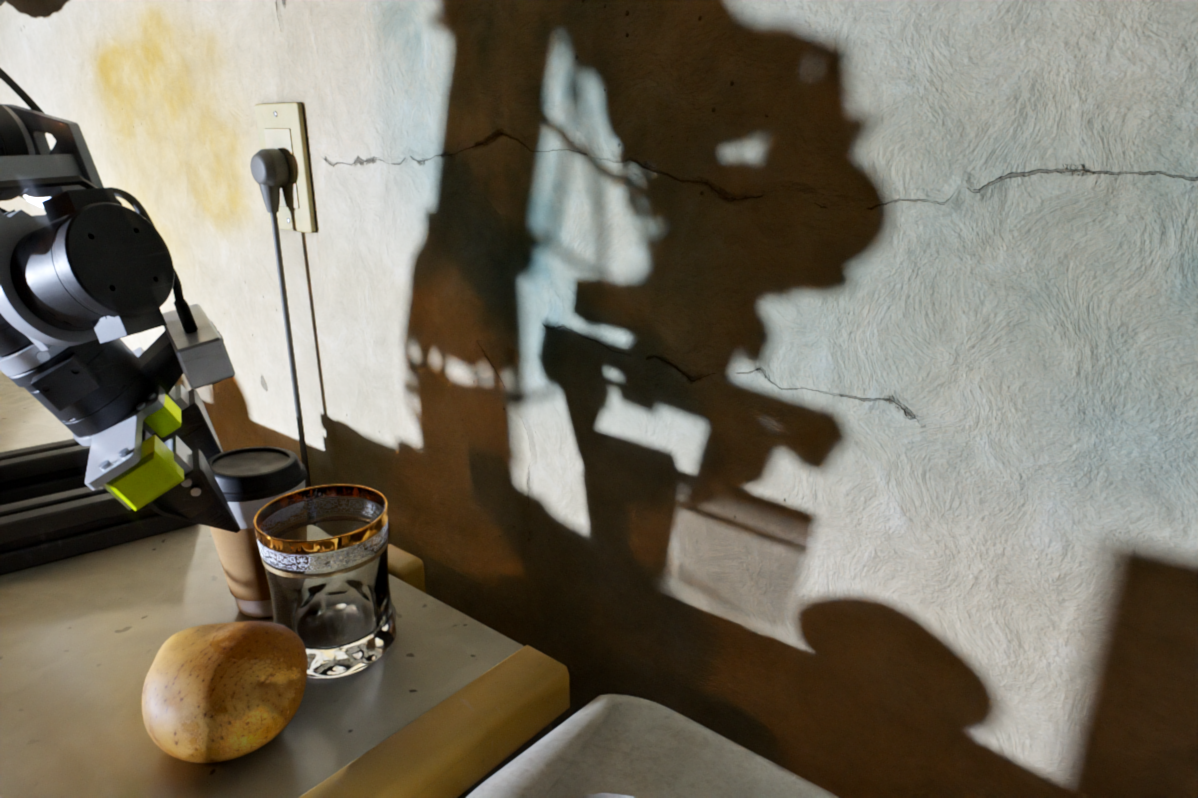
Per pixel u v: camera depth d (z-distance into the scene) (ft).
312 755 1.398
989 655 1.476
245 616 1.799
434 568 2.573
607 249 1.810
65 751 1.407
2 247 1.278
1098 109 1.171
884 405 1.487
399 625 1.766
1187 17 1.083
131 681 1.586
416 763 1.376
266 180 2.460
